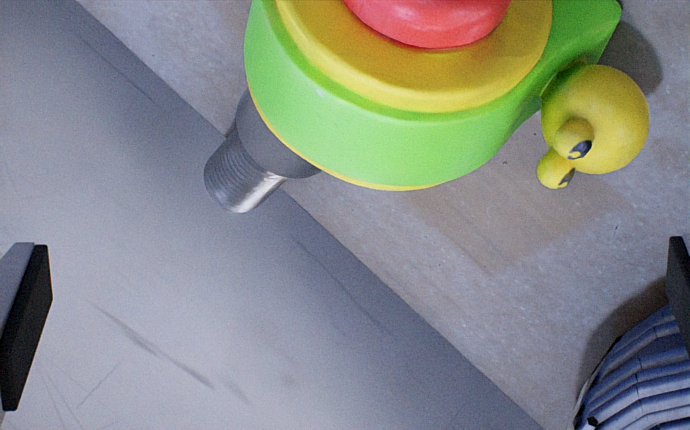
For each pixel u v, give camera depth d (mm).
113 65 513
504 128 378
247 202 481
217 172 478
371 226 493
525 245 466
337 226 501
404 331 535
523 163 444
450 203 469
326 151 372
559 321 482
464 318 502
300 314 517
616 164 379
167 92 520
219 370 495
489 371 514
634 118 375
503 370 511
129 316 486
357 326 526
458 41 359
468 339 508
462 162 377
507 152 444
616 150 376
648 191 429
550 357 495
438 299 502
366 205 488
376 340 528
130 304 488
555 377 501
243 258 513
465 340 509
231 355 499
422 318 540
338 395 514
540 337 491
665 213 432
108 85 510
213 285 504
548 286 474
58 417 464
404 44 360
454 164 376
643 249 445
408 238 489
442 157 371
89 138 500
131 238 496
